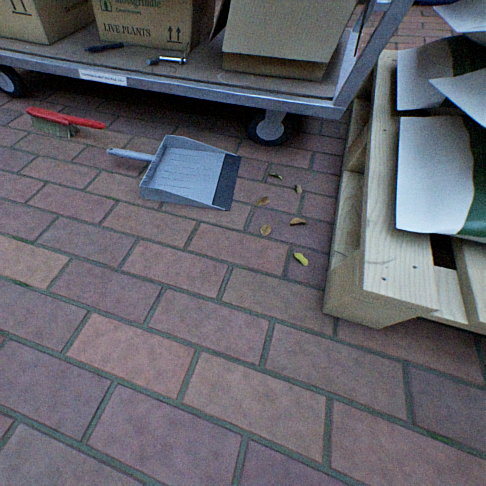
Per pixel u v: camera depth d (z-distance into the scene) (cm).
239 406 41.3
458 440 39.2
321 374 43.9
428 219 41.4
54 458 38.1
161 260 57.2
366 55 51.9
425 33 129.7
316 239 60.1
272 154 78.7
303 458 38.1
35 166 76.5
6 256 58.2
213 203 65.9
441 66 63.9
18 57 78.4
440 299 39.7
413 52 77.5
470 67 59.4
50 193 69.7
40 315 50.3
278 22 58.2
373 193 50.5
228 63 69.5
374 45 50.5
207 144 82.0
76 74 76.1
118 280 54.5
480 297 38.0
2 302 51.9
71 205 67.1
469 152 44.7
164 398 42.3
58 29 82.4
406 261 41.5
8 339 48.0
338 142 82.0
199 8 73.3
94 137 84.8
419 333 47.7
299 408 41.1
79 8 86.9
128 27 78.3
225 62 69.6
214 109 94.4
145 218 64.3
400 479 36.8
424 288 38.8
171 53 78.1
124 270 55.9
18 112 94.6
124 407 41.4
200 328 48.5
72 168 75.9
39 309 51.0
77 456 38.1
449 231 39.7
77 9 86.3
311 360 45.1
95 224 63.6
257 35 60.6
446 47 68.0
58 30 82.5
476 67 58.8
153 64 73.8
